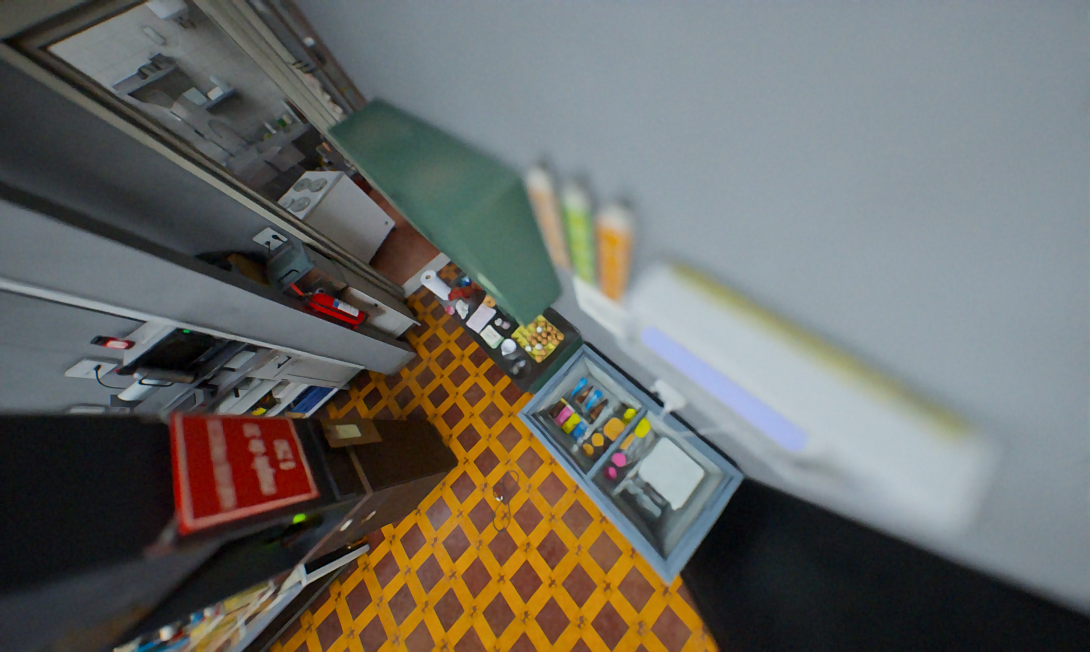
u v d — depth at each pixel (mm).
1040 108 136
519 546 1847
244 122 3570
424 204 608
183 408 1703
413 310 2951
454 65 474
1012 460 285
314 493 1065
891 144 182
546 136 444
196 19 2888
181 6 2651
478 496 2029
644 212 416
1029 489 296
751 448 900
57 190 1191
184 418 919
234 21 1339
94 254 975
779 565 789
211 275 1270
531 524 1891
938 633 447
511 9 311
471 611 1735
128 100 2887
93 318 1473
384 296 2590
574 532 1827
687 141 284
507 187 592
